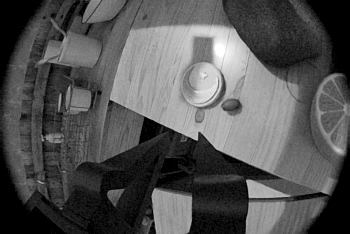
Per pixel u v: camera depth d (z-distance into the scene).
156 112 0.325
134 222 0.079
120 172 0.071
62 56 0.432
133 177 0.081
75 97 0.445
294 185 0.596
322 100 0.103
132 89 0.381
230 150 0.227
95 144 0.501
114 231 0.060
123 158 0.087
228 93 0.235
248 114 0.214
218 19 0.247
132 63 0.392
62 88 0.554
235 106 0.215
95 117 0.509
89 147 0.537
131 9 0.441
